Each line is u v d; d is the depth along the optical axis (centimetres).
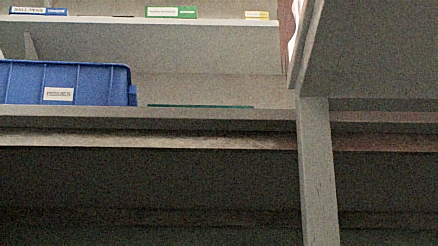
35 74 145.9
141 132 131.7
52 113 127.9
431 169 149.1
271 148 131.0
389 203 167.4
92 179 154.4
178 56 191.0
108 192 161.3
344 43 96.5
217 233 176.8
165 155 142.9
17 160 145.3
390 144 132.2
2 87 143.9
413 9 97.2
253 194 162.3
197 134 131.9
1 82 144.5
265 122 129.7
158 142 130.8
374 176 152.6
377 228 171.7
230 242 175.8
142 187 158.5
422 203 167.3
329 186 102.9
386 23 100.2
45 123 130.2
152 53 189.7
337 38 95.5
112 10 208.5
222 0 211.6
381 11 97.7
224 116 128.8
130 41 184.5
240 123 130.1
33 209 169.9
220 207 170.1
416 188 158.8
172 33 181.2
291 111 129.7
